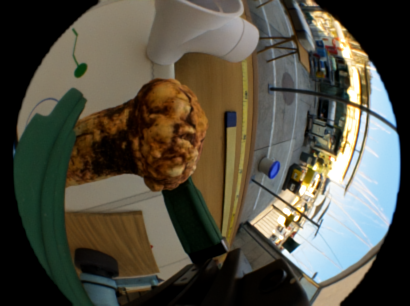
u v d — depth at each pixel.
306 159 2.912
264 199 2.648
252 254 1.926
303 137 2.730
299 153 2.961
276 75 1.276
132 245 0.225
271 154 1.943
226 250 0.068
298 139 2.513
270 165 1.642
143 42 0.099
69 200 0.119
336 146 2.892
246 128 0.274
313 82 2.155
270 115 1.525
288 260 1.518
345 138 2.321
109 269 0.160
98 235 0.164
